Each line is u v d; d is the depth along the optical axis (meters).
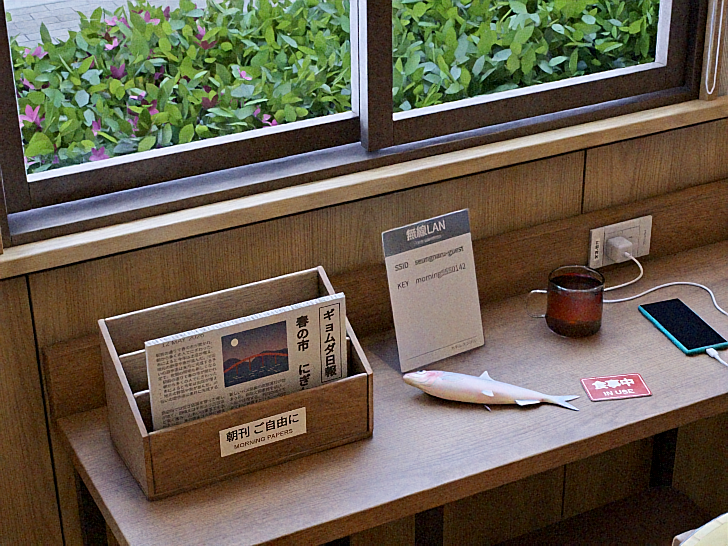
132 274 1.970
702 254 2.388
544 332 2.164
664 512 2.215
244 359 1.807
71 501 2.079
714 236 2.422
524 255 2.242
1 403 1.958
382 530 2.394
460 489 1.841
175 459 1.786
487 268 2.218
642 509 2.223
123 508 1.786
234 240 2.023
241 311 1.915
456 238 2.073
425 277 2.056
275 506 1.786
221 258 2.025
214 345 1.777
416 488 1.816
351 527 1.780
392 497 1.799
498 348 2.123
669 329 2.147
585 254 2.301
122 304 1.982
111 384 1.836
